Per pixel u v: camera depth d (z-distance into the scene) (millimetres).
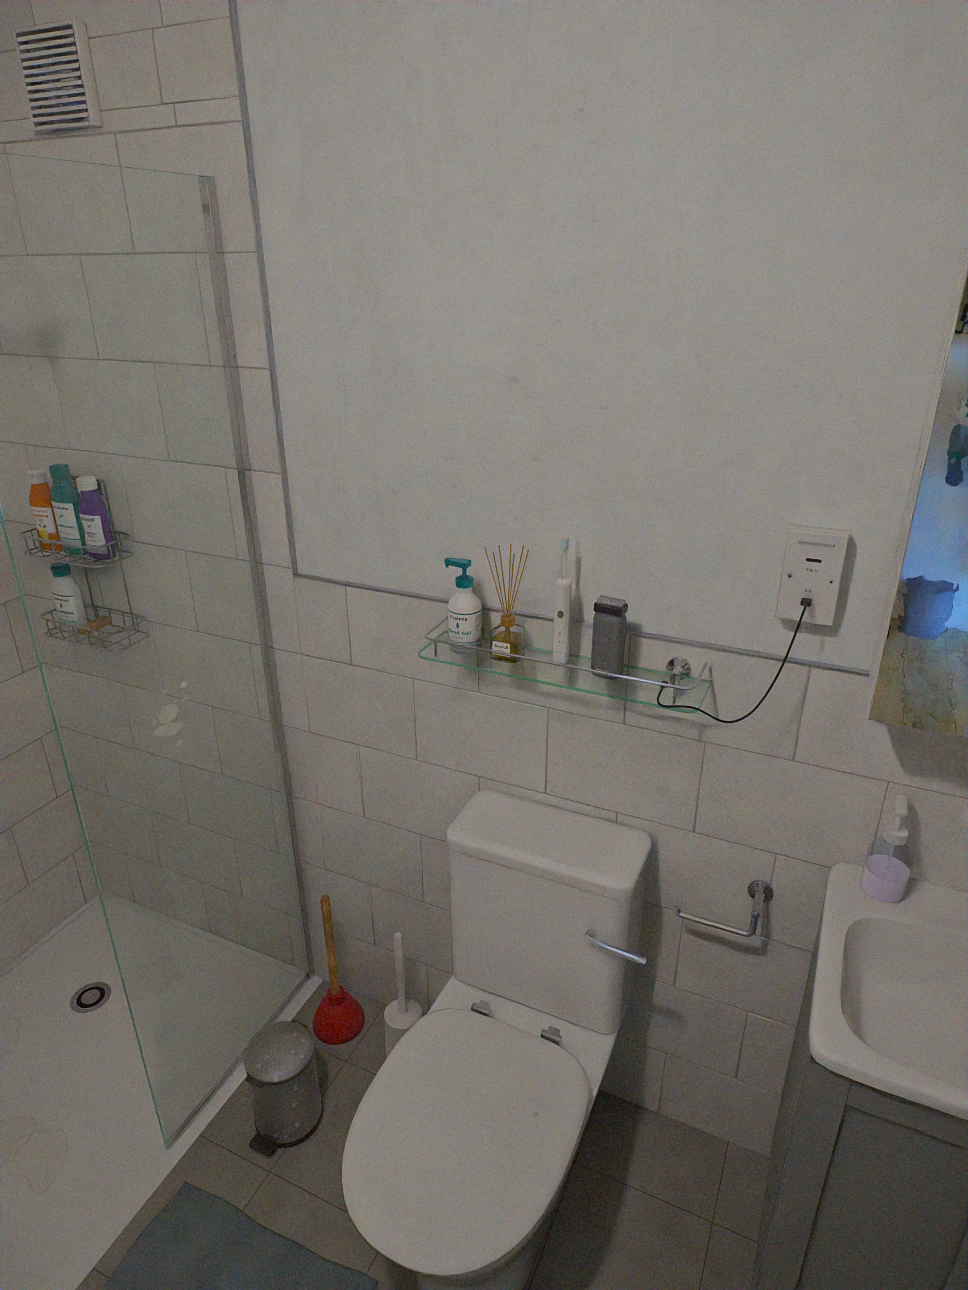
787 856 1505
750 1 1056
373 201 1370
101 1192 1756
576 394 1350
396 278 1405
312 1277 1598
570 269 1278
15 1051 2071
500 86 1220
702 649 1417
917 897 1367
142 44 1425
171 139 1472
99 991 2237
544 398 1376
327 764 1930
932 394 1071
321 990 2242
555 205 1252
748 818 1507
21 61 1512
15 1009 2188
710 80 1107
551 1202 1325
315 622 1773
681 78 1120
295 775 1994
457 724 1715
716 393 1258
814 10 1033
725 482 1303
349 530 1654
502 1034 1575
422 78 1262
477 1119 1418
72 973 2297
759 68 1079
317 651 1804
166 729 1599
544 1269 1619
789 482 1263
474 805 1678
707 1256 1638
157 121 1470
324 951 2220
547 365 1352
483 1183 1321
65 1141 1858
